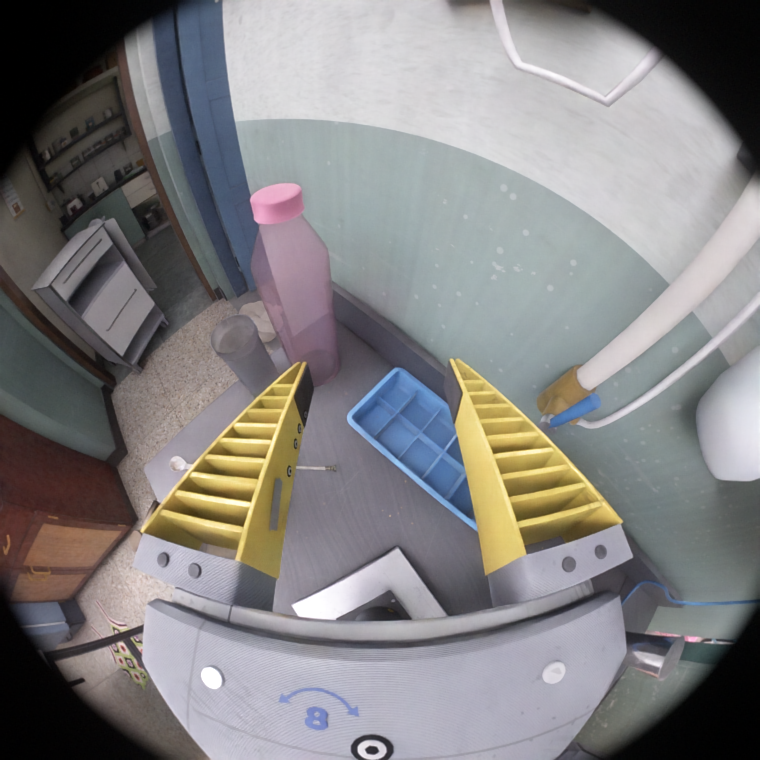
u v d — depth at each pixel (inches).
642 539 8.85
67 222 37.61
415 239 9.43
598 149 3.07
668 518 6.80
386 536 11.73
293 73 5.58
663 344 4.71
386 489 12.82
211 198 36.87
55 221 32.22
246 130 10.09
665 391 5.26
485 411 3.87
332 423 14.19
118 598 24.53
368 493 12.66
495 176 5.56
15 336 14.19
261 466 3.08
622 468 8.27
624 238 4.12
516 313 8.48
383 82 4.78
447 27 2.29
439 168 6.49
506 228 6.57
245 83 6.84
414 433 13.95
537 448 3.40
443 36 2.61
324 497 12.38
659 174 2.32
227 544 2.77
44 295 20.53
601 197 3.90
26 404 14.78
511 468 3.26
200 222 39.87
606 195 3.76
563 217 5.06
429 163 6.55
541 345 8.50
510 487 2.97
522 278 7.38
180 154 25.17
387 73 4.43
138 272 43.08
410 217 8.78
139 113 14.23
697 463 4.84
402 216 9.00
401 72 4.22
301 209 6.75
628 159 2.68
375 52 3.83
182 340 53.89
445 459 13.45
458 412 4.43
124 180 48.41
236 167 34.82
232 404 14.14
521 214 5.90
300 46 4.21
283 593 9.88
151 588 28.41
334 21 2.90
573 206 4.64
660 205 2.80
